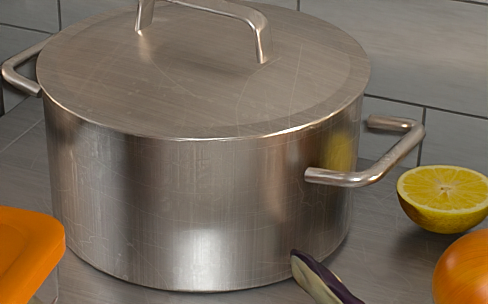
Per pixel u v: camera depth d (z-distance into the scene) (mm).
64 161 780
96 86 760
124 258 778
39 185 900
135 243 767
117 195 754
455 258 707
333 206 786
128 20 835
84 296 780
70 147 766
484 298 685
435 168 849
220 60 768
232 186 733
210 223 746
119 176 745
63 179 790
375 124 791
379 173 722
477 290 687
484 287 686
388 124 785
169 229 752
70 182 783
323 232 788
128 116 733
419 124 771
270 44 769
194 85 745
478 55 879
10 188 897
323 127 740
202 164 724
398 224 846
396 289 780
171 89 744
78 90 762
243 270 769
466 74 891
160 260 767
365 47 917
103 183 756
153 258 768
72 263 813
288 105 738
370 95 935
